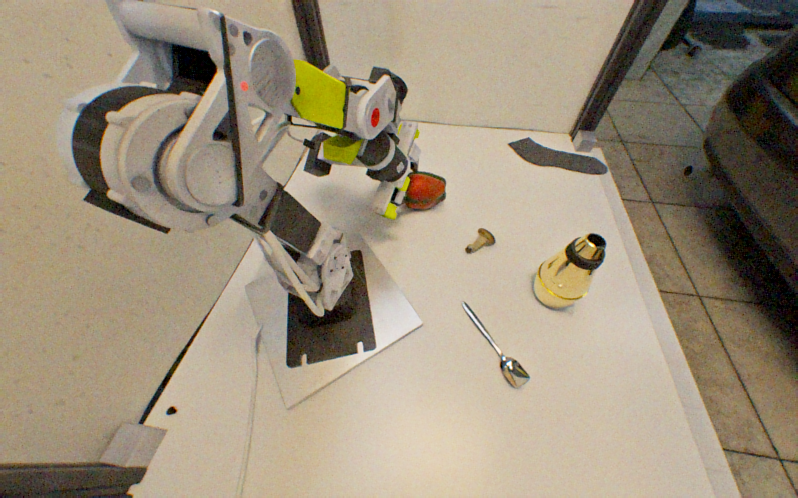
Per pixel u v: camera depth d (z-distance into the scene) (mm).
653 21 528
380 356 425
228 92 161
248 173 192
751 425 1003
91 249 301
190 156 154
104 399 335
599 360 419
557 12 576
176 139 156
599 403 386
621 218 585
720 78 2543
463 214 593
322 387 393
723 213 1592
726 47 2954
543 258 526
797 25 1100
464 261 524
